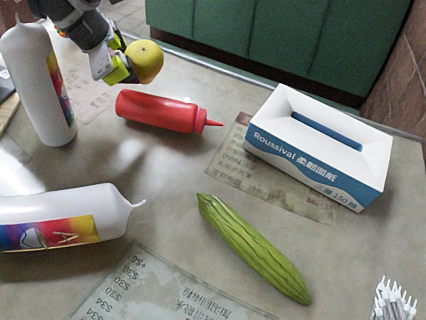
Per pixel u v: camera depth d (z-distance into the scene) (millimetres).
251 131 357
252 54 980
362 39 709
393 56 646
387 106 577
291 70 911
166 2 1108
